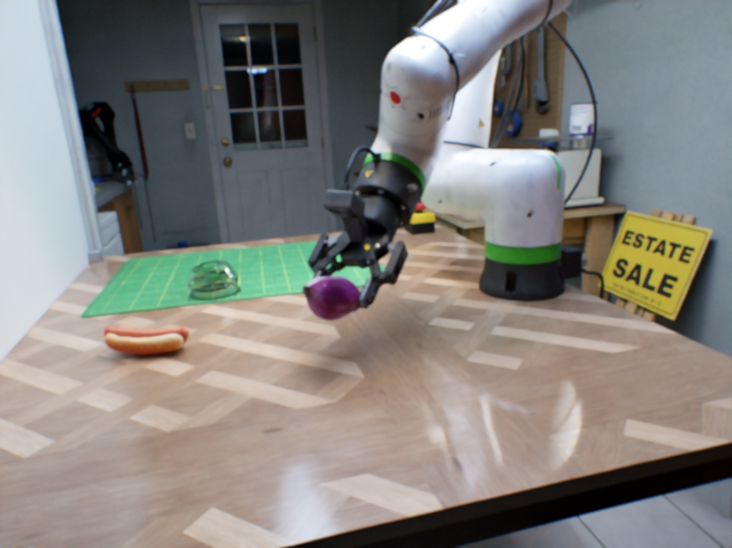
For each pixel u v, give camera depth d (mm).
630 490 534
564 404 620
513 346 777
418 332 844
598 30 1982
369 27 4178
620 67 1893
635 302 1769
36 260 1024
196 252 1445
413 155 810
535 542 1584
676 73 1662
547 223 926
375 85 4305
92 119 3146
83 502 501
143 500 499
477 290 1025
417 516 463
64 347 862
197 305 1027
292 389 688
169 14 3856
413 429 586
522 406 620
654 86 1752
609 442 546
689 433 554
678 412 592
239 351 811
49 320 990
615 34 1899
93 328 938
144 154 4023
